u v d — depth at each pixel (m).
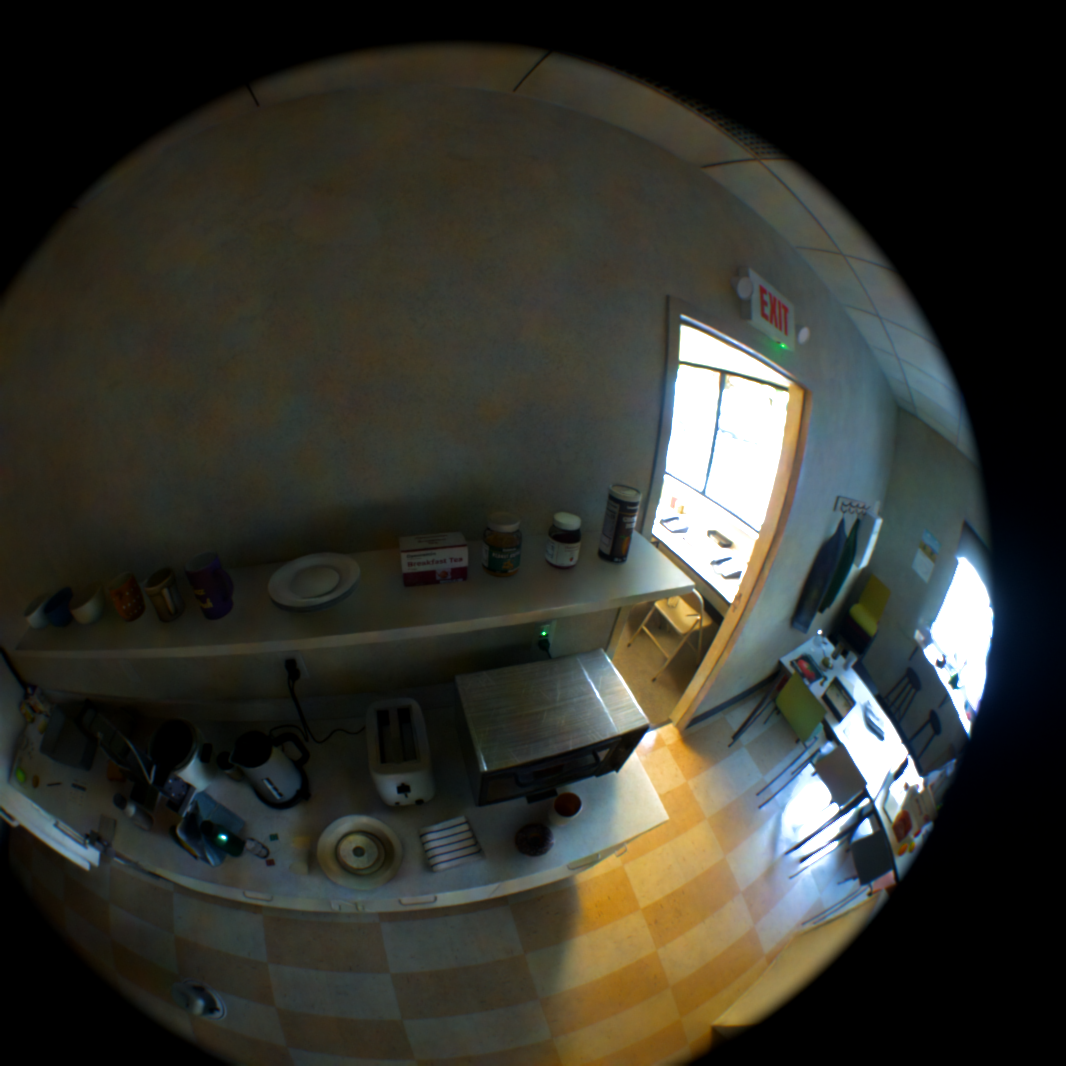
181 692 0.963
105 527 0.614
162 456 0.587
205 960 0.576
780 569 1.276
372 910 0.980
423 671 1.085
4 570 0.483
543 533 0.901
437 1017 0.600
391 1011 0.614
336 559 0.742
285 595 0.639
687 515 3.015
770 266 0.465
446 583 0.726
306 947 0.873
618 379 0.705
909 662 1.051
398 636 0.623
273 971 0.687
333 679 1.038
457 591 0.703
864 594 1.738
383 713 0.943
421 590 0.706
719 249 0.470
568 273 0.547
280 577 0.686
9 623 0.579
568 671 0.961
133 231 0.212
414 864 0.715
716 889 0.954
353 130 0.240
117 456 0.540
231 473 0.660
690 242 0.472
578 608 0.673
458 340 0.614
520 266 0.532
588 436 0.777
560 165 0.357
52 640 0.486
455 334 0.606
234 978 0.552
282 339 0.538
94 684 0.864
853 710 0.951
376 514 0.790
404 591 0.703
